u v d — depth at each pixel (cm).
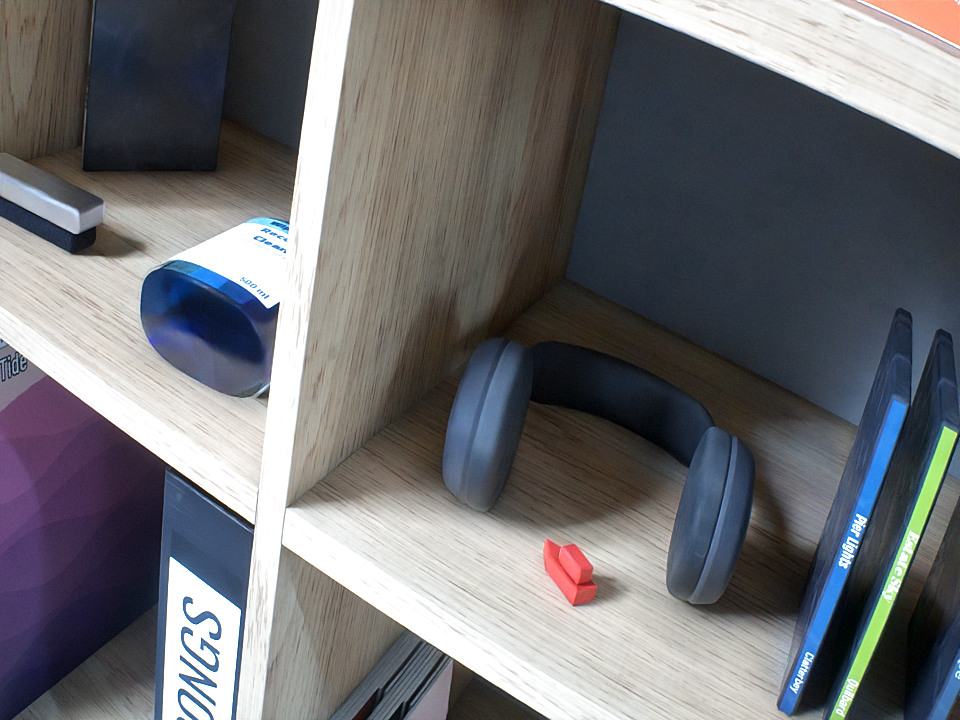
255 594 50.1
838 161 68.7
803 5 28.9
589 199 79.6
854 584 48.8
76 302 58.8
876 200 67.9
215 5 77.0
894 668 47.7
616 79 76.0
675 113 74.3
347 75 40.6
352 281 46.9
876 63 28.1
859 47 28.3
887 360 44.0
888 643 49.4
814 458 65.9
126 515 87.1
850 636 43.4
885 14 40.1
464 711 92.9
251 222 61.9
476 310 64.3
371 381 52.4
